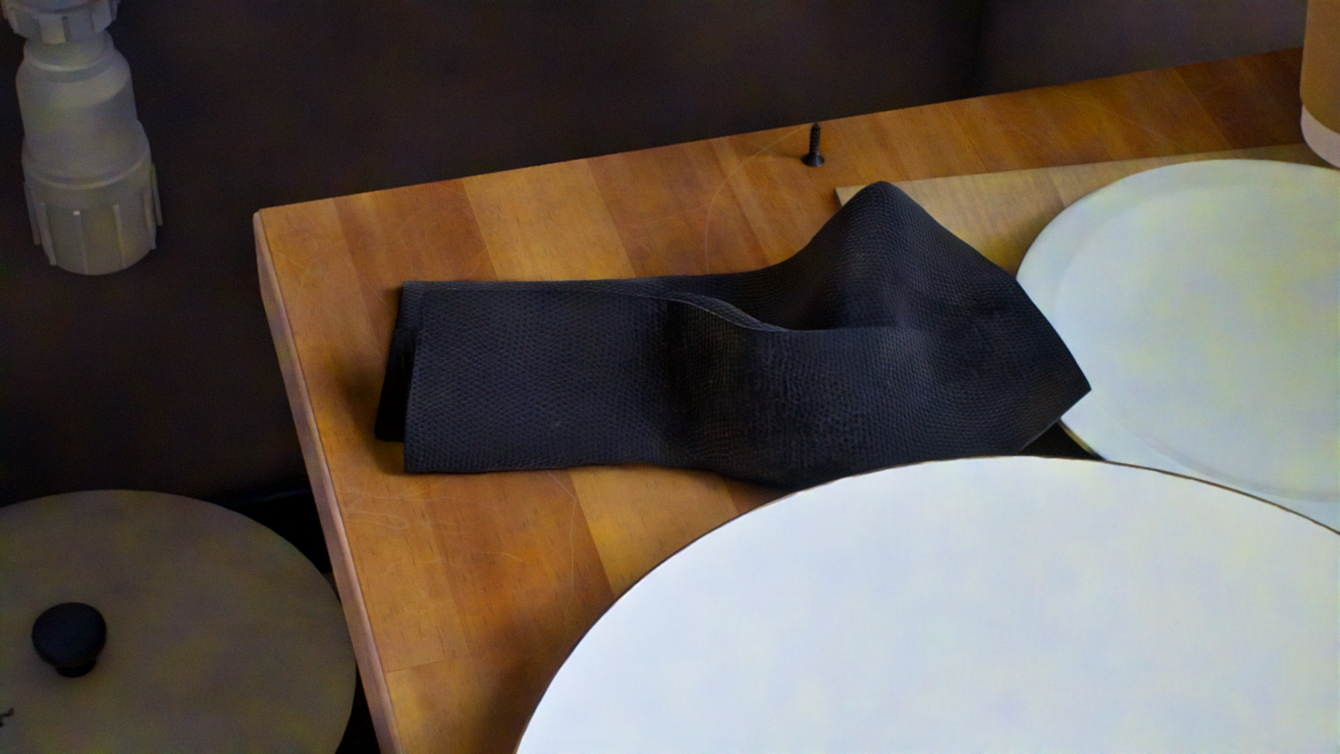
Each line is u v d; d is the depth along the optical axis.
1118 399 0.728
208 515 1.549
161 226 1.629
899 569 0.676
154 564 1.504
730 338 0.703
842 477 0.685
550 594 0.687
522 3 1.593
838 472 0.702
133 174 1.415
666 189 0.818
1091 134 0.845
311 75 1.584
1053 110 0.855
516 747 0.620
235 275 1.673
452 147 1.653
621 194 0.815
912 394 0.711
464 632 0.676
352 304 0.772
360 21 1.568
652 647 0.651
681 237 0.800
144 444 1.750
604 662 0.644
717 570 0.668
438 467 0.715
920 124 0.847
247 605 1.483
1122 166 0.827
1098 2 1.517
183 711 1.421
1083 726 0.644
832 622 0.666
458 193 0.814
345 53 1.580
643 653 0.649
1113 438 0.704
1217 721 0.644
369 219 0.803
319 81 1.589
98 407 1.716
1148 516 0.681
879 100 1.730
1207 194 0.789
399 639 0.674
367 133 1.626
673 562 0.665
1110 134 0.846
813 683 0.654
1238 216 0.788
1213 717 0.645
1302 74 0.823
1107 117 0.853
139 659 1.445
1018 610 0.670
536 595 0.687
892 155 0.834
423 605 0.683
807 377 0.698
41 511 1.545
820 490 0.683
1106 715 0.646
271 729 1.418
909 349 0.716
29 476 1.740
